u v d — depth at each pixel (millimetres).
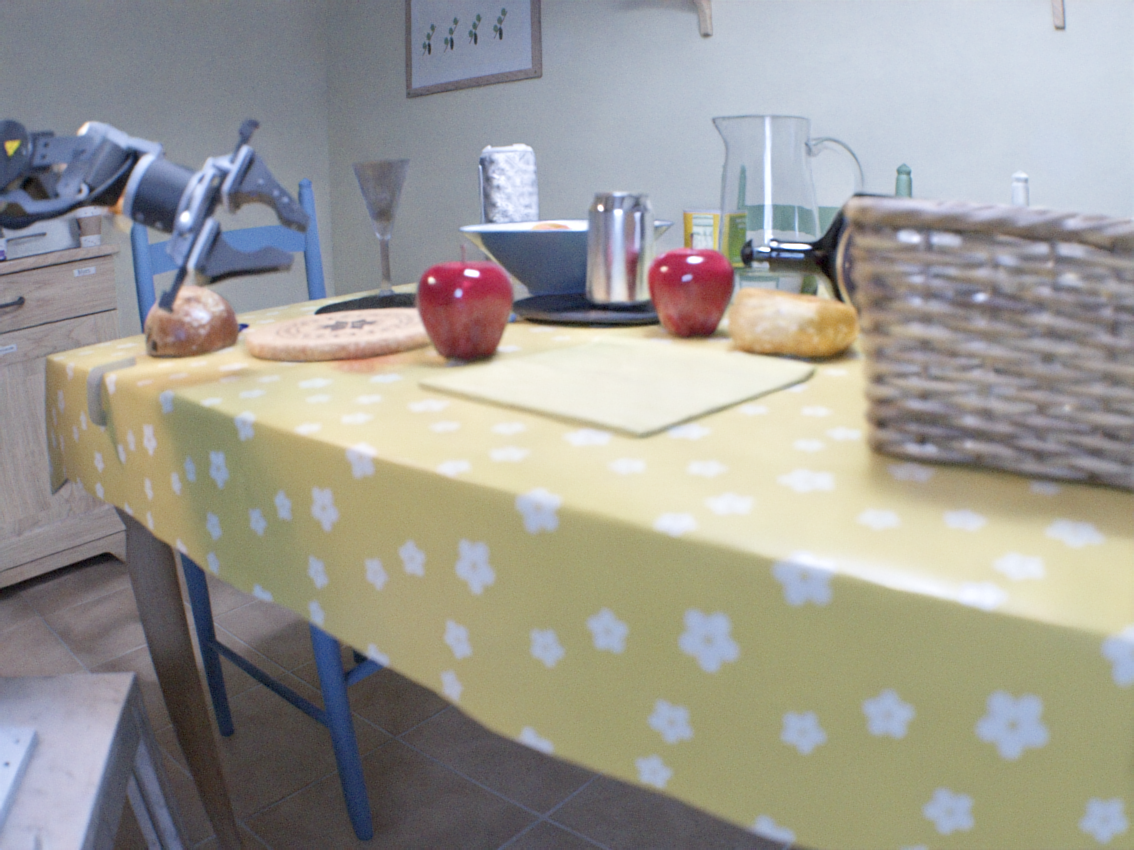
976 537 331
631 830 1192
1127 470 360
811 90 1808
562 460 445
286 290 2871
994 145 1587
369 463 470
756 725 342
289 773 1309
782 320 648
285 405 574
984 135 1594
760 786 346
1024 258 357
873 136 1750
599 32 2108
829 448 452
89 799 548
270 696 1535
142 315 1191
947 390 399
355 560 496
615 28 2076
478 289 663
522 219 1253
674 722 371
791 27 1792
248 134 654
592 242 845
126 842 1090
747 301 673
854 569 310
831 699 319
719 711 354
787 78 1836
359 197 2839
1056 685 261
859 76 1729
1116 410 356
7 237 1801
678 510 374
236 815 1191
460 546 432
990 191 1620
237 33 2497
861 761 315
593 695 393
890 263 394
